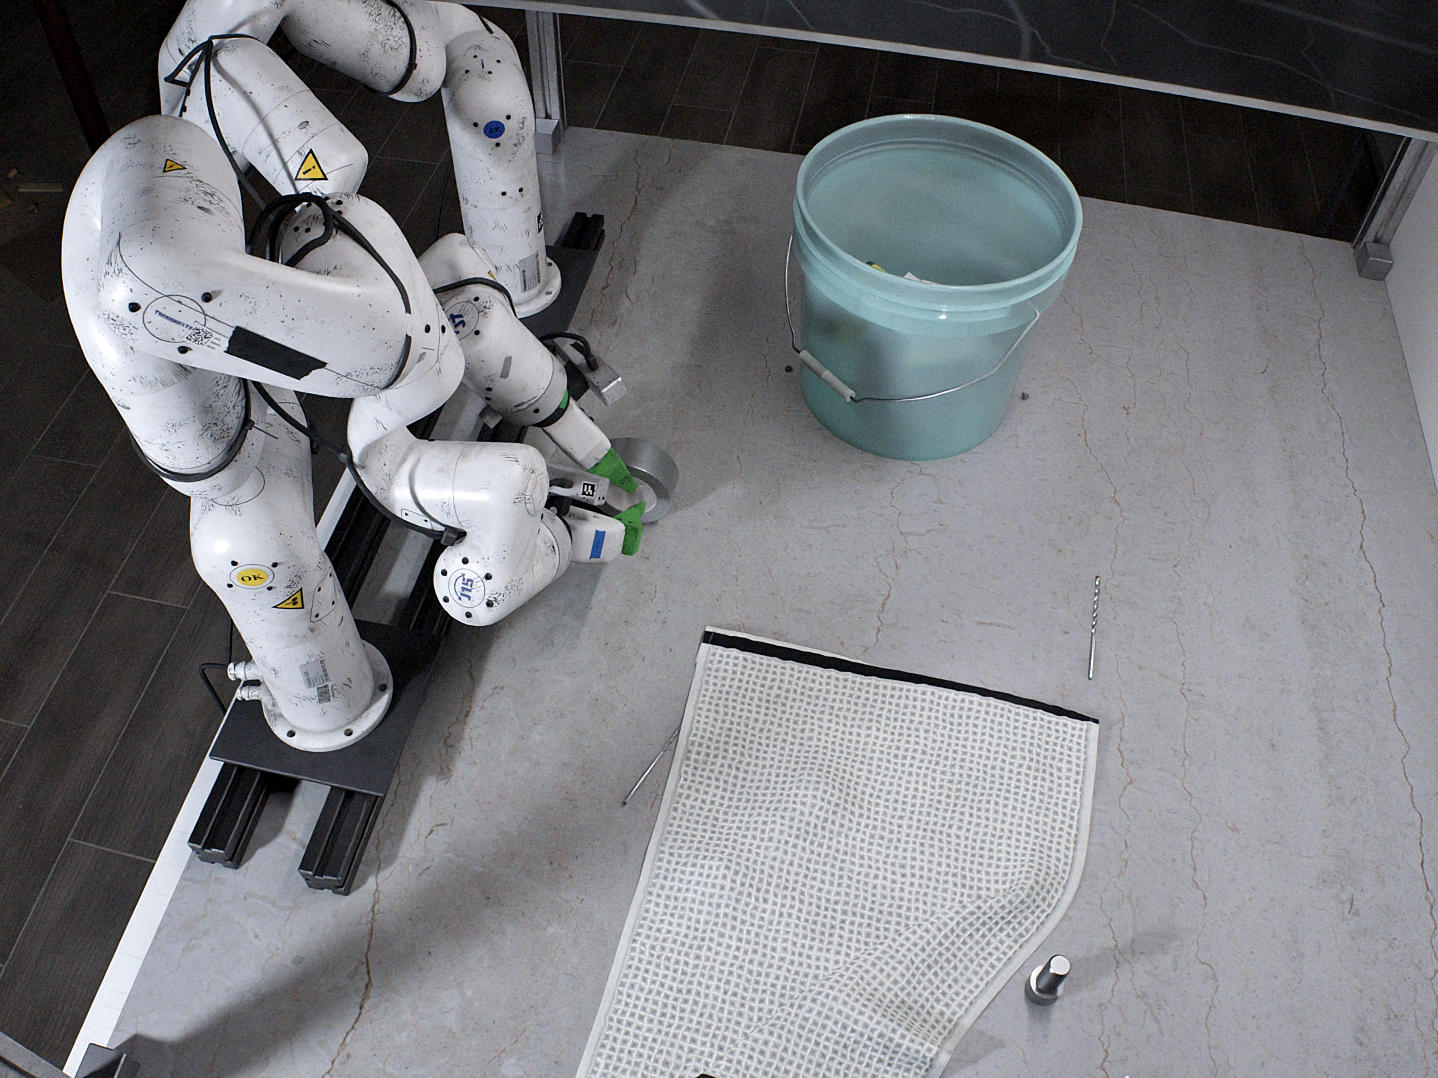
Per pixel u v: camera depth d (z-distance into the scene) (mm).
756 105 3231
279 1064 988
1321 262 1672
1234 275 1646
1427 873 1104
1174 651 1261
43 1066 832
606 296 1589
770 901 1080
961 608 1292
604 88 3273
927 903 1086
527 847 1118
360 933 1063
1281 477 1415
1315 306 1611
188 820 1128
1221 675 1243
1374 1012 1021
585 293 1593
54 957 1786
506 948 1058
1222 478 1412
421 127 3151
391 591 1294
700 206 1711
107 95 3265
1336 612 1294
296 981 1033
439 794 1149
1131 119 3241
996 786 1160
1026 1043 1011
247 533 897
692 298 1589
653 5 75
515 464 962
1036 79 3352
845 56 3399
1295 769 1175
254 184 2991
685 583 1307
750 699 1216
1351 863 1111
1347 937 1066
